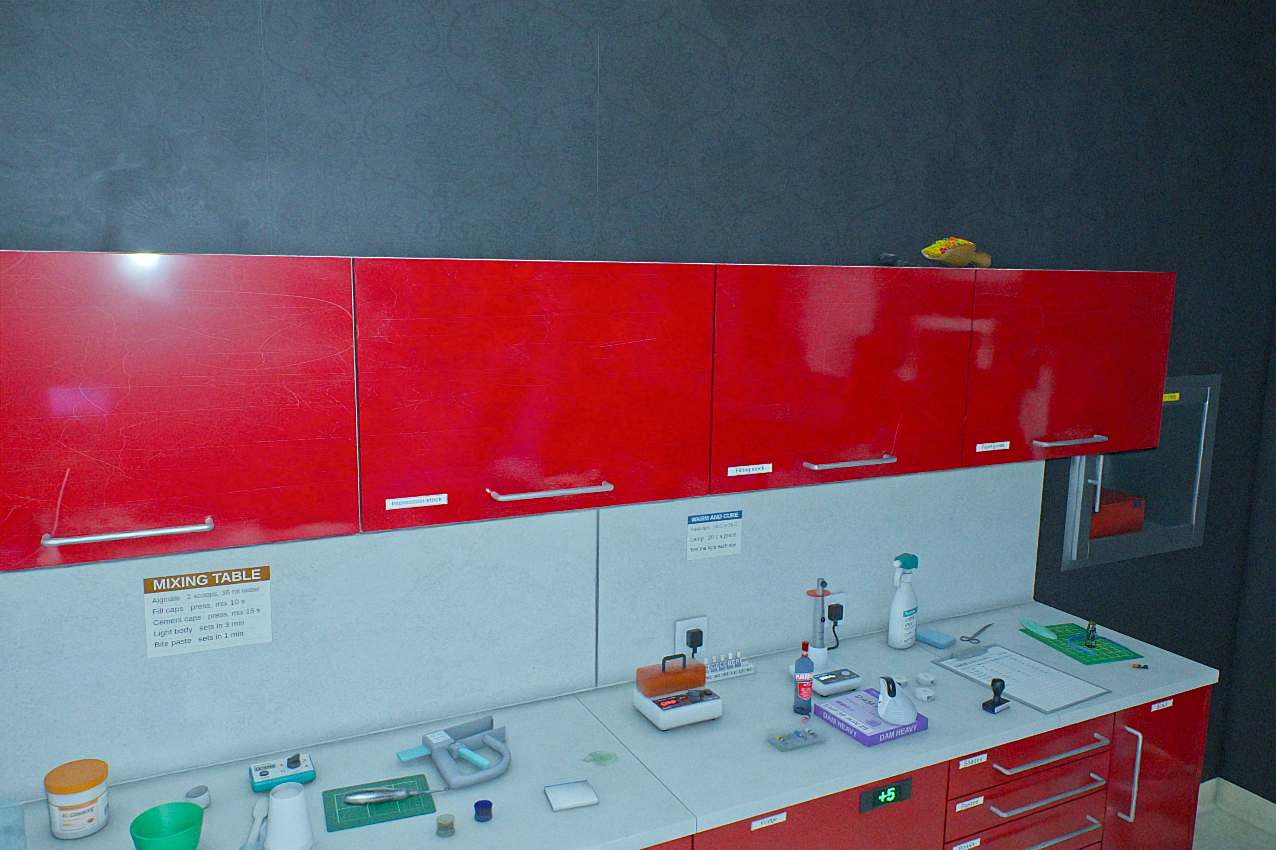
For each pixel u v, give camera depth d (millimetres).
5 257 1261
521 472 1638
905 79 2300
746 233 2164
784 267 1818
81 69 1551
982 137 2437
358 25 1729
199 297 1372
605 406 1691
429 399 1546
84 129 1565
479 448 1597
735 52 2082
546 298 1610
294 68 1692
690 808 1680
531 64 1883
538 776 1778
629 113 1992
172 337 1364
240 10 1641
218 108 1648
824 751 1887
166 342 1362
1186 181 2819
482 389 1584
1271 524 3165
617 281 1665
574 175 1958
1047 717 2046
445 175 1840
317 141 1727
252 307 1406
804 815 1782
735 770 1810
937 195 2399
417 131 1804
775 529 2318
